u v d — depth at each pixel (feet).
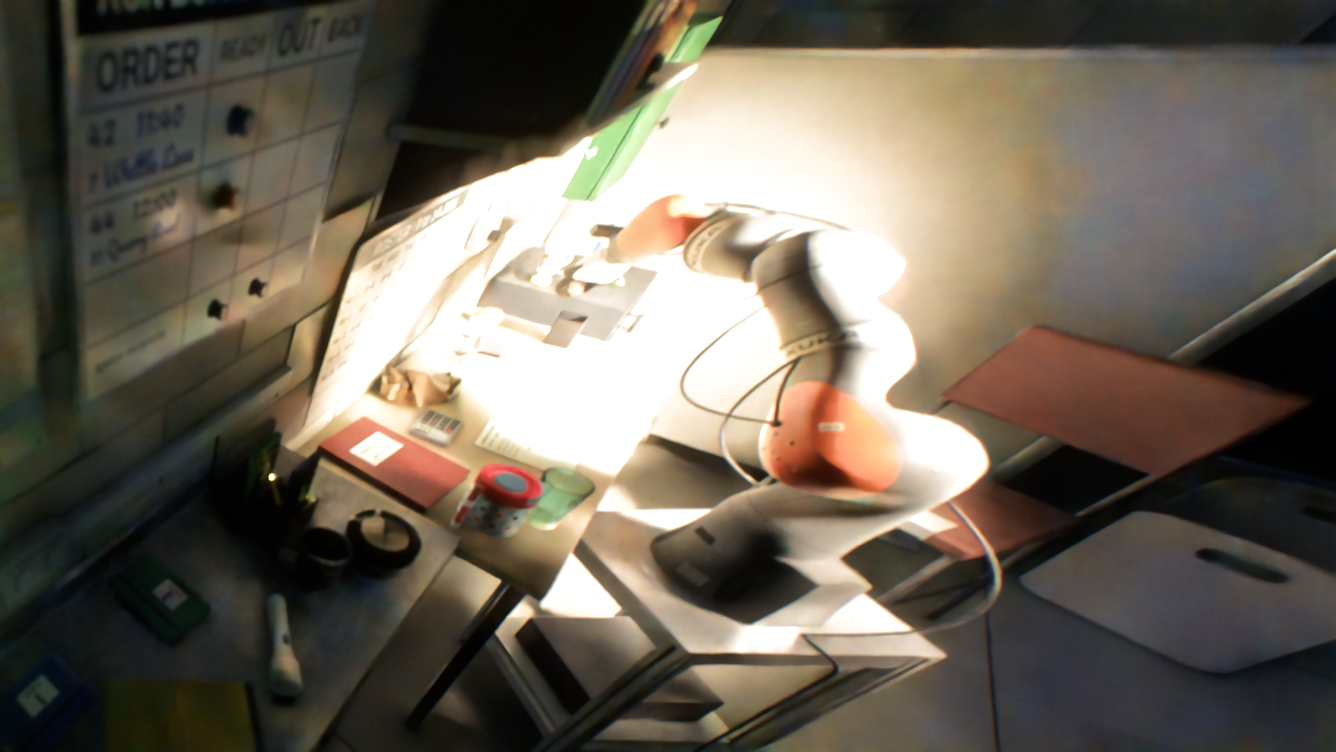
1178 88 5.408
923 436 3.552
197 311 2.780
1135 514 6.524
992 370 5.999
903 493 3.637
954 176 6.179
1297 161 5.274
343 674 2.949
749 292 7.355
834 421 3.703
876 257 4.020
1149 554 6.425
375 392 5.775
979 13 8.291
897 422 3.606
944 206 6.285
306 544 3.364
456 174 3.433
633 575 4.545
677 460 8.659
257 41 2.195
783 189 6.850
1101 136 5.676
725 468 8.535
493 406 5.588
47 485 2.654
